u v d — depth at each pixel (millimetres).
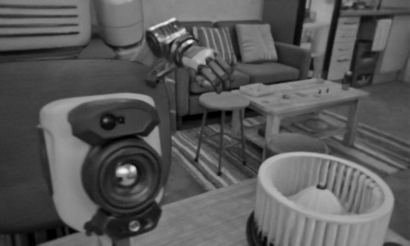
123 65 707
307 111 2295
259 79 2990
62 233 896
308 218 381
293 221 439
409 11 4199
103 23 888
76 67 671
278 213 406
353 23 3828
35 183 693
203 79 602
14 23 688
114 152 264
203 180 2101
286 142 665
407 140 2830
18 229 718
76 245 510
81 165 282
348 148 2623
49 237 899
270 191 412
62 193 305
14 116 640
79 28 772
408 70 4606
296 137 661
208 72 600
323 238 389
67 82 664
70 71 666
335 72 3959
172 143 2573
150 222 289
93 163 262
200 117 3125
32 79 641
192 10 3386
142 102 282
